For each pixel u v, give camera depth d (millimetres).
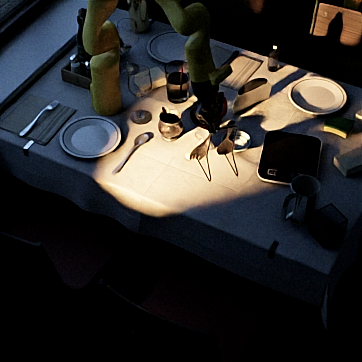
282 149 2594
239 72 2891
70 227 2771
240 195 2480
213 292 2586
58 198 2864
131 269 3228
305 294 2375
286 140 2624
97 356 2951
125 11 3155
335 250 2332
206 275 2633
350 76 3838
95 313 3081
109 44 2526
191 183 2514
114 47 2549
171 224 2486
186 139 2651
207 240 2443
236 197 2474
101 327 3038
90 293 2640
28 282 3180
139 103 2774
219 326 2497
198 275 2633
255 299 2568
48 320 3058
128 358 2946
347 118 2727
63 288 2472
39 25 3040
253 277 2433
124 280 3190
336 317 3074
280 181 2498
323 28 3145
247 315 2526
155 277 3201
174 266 2658
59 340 2997
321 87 2829
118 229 2766
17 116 2723
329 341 3001
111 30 2521
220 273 2639
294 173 2527
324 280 2298
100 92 2659
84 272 2639
